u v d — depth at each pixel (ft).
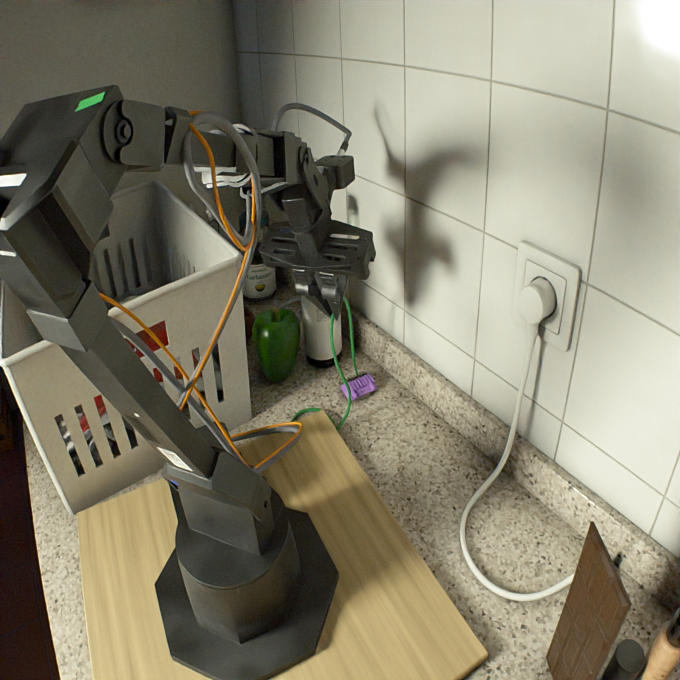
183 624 1.567
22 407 1.698
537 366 1.899
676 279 1.312
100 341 0.881
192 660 1.464
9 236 0.641
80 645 1.527
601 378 1.649
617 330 1.546
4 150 0.752
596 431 1.721
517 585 1.707
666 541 1.531
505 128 1.720
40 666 4.171
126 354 0.958
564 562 1.754
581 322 1.674
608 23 1.262
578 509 1.819
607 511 1.707
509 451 1.990
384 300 2.674
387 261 2.558
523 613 1.615
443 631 1.560
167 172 3.362
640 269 1.415
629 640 1.316
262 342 2.577
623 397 1.584
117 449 2.316
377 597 1.681
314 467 2.181
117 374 0.936
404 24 1.984
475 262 2.042
